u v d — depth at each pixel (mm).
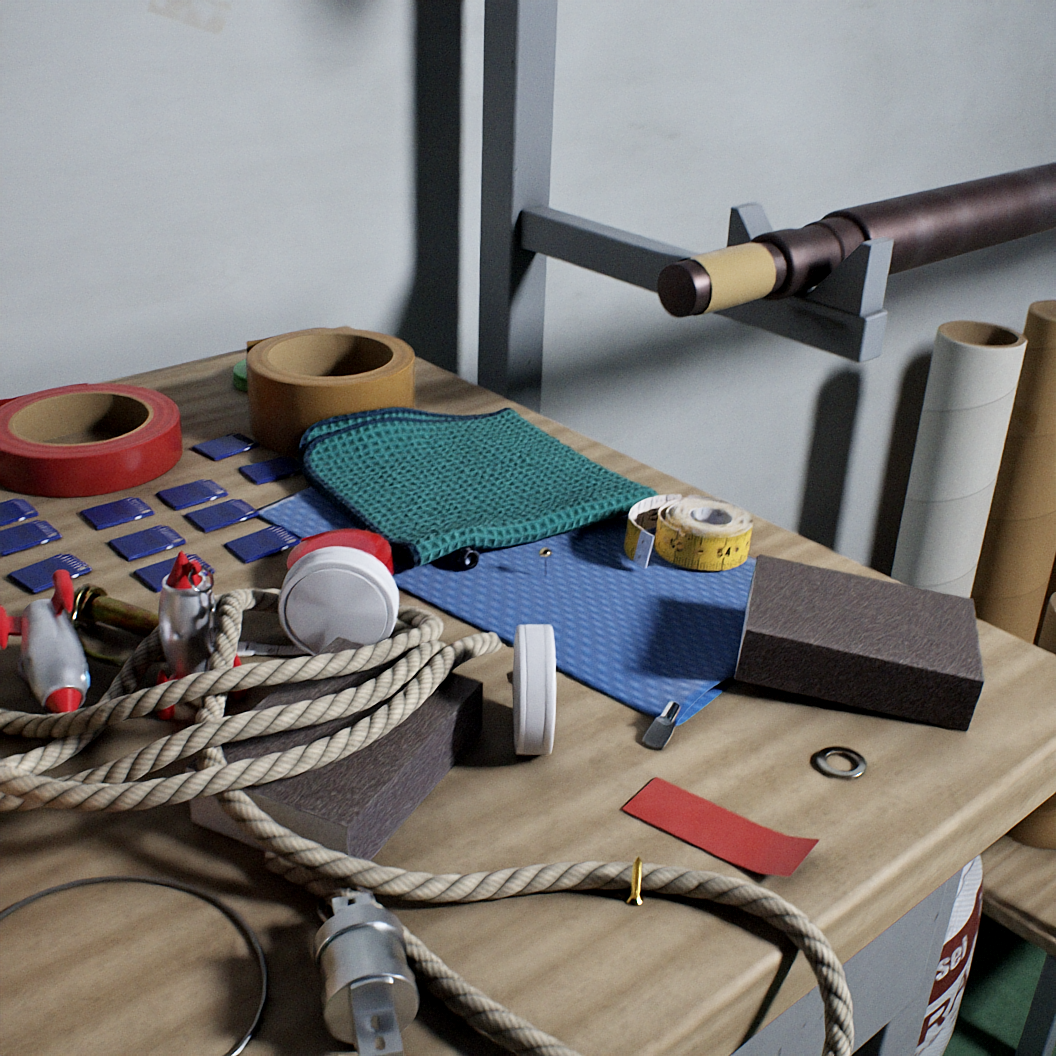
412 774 480
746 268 760
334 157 970
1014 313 1790
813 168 1365
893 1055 679
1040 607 1623
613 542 681
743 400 1436
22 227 833
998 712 559
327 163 968
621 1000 412
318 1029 397
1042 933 1374
